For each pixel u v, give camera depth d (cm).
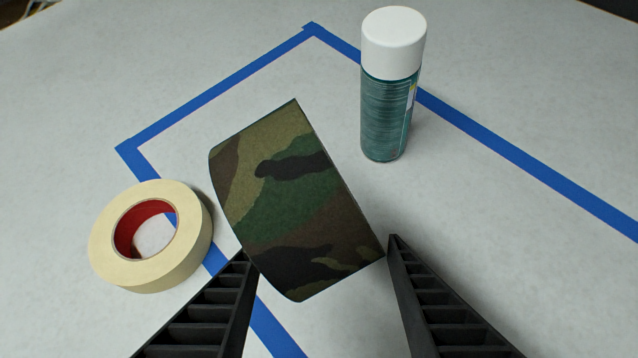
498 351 11.5
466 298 36.4
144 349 11.5
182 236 39.2
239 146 17.2
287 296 17.4
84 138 53.7
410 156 46.3
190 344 12.8
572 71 51.4
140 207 42.8
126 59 63.1
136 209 42.6
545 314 34.8
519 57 53.9
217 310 13.4
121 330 38.0
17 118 57.7
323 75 55.9
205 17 67.6
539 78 51.3
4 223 46.9
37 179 50.4
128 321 38.5
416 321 13.4
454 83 52.3
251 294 15.9
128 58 63.2
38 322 39.3
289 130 16.4
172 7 70.6
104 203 47.0
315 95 53.8
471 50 55.7
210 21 66.8
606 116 46.6
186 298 39.2
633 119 46.0
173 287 40.0
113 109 56.5
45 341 38.2
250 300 15.7
